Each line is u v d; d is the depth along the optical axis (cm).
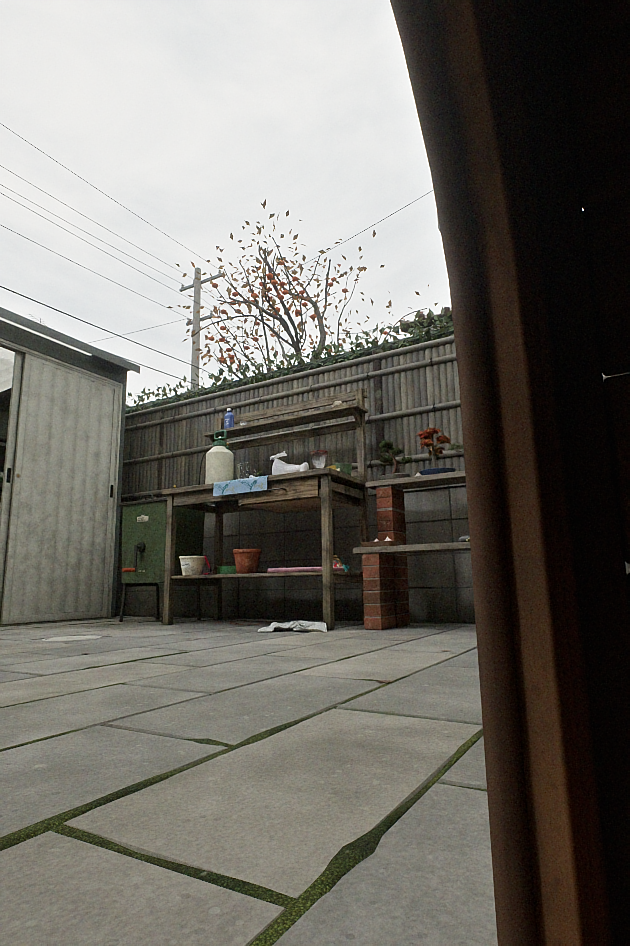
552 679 16.0
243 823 55.1
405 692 119.2
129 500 478.6
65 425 414.6
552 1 27.8
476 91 17.0
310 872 45.6
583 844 16.5
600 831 20.7
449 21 16.4
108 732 90.2
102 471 438.8
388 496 310.8
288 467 316.7
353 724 93.3
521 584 16.8
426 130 17.6
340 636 248.3
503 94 19.5
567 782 15.5
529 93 27.6
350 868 45.9
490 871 45.2
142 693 122.9
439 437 312.4
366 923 38.6
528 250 21.0
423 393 353.2
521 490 17.2
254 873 45.5
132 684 135.0
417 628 284.8
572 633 19.9
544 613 16.3
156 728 92.2
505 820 15.5
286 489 310.2
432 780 67.1
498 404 18.0
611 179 26.7
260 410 391.2
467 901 41.0
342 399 357.8
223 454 360.1
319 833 52.7
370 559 287.4
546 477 18.3
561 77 27.0
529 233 21.9
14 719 100.3
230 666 161.6
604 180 26.9
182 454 452.7
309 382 400.3
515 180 19.8
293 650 198.0
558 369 24.9
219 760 75.1
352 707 105.7
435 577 328.1
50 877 45.5
